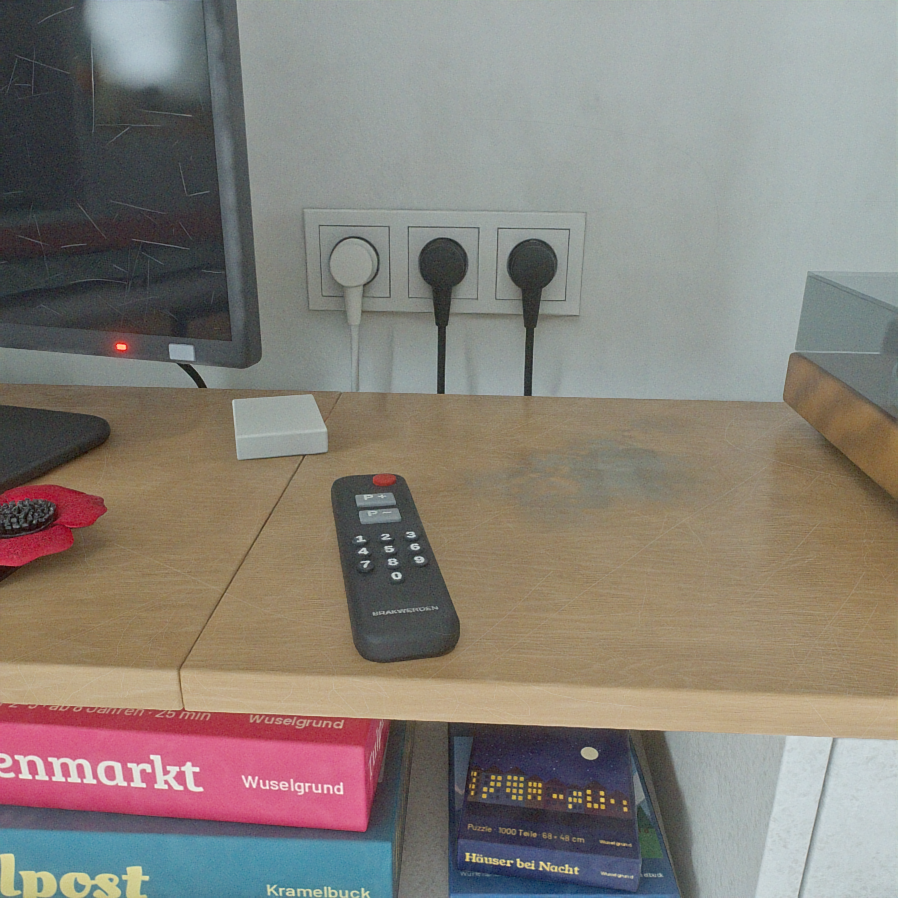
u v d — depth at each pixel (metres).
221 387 0.709
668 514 0.450
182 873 0.423
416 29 0.602
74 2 0.358
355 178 0.642
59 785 0.423
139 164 0.375
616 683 0.309
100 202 0.388
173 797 0.419
